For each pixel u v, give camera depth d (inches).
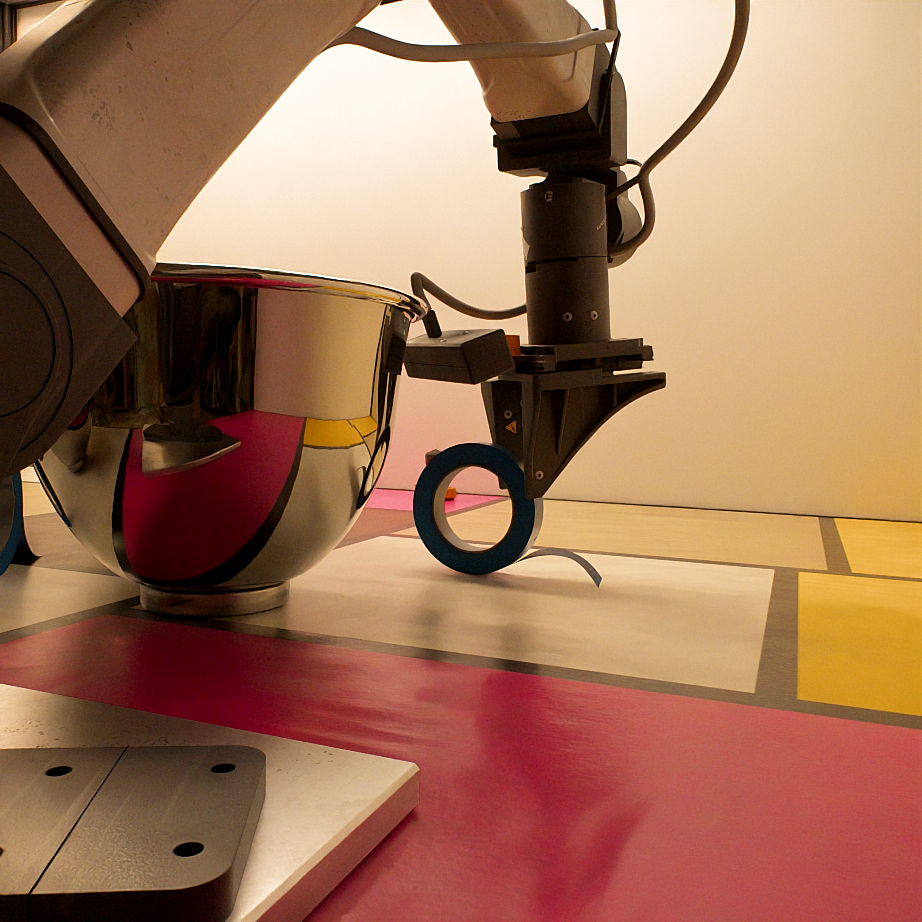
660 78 41.48
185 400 15.46
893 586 23.43
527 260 22.79
